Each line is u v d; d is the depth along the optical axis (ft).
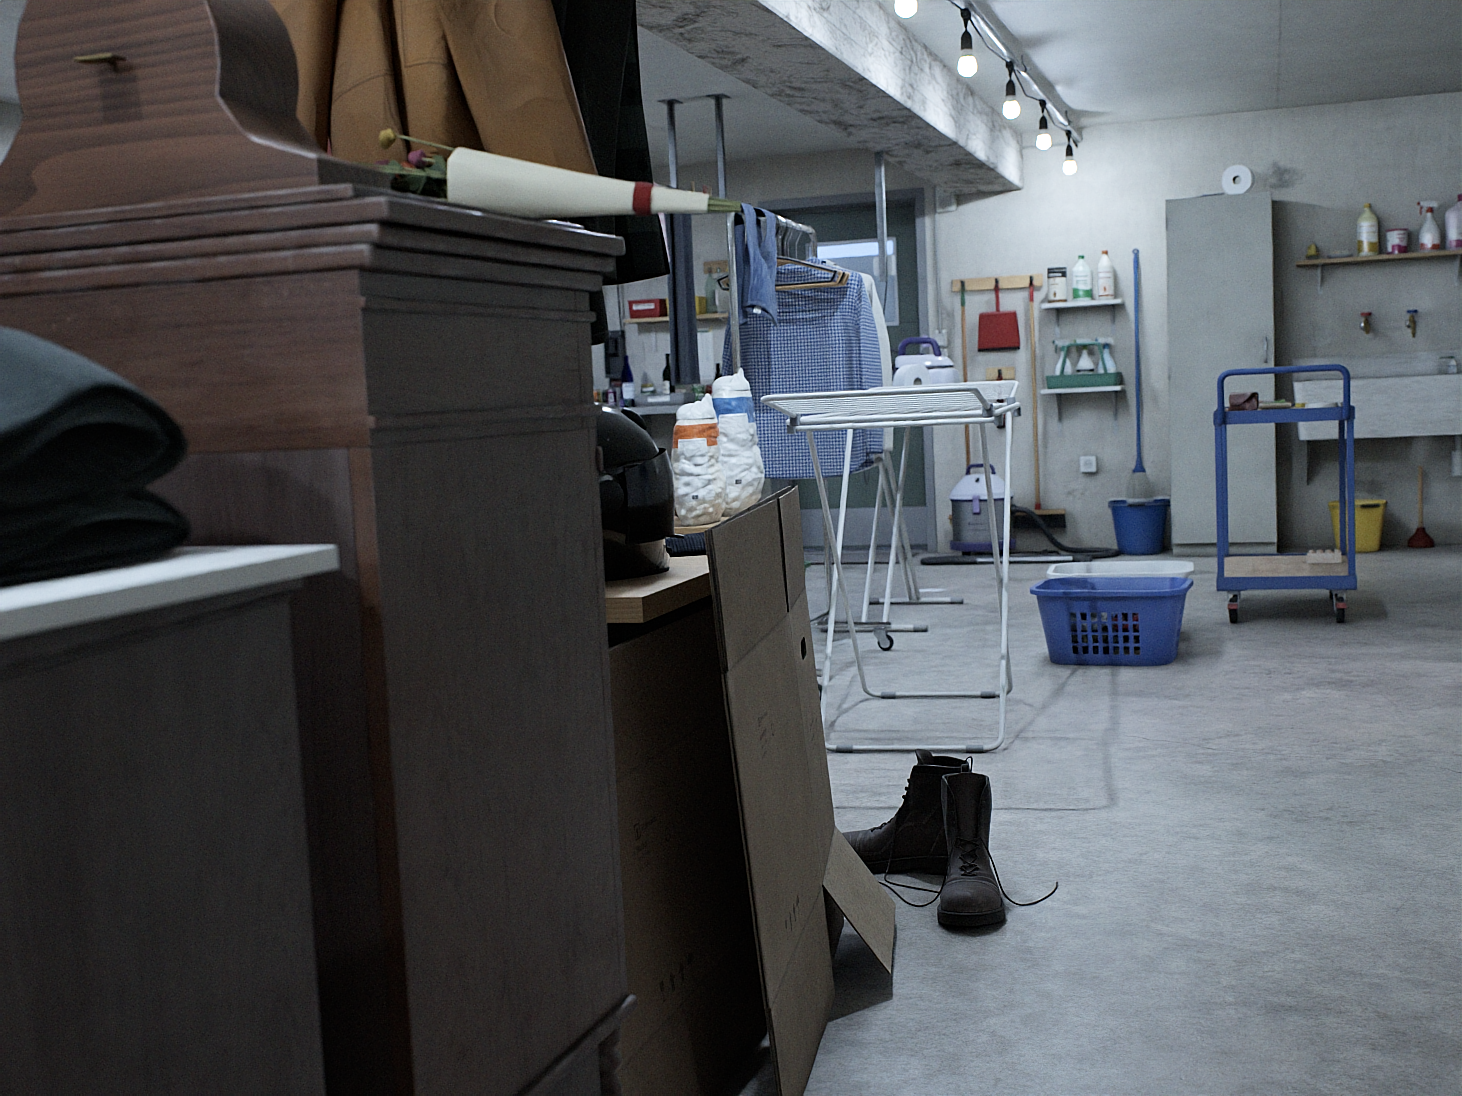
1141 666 18.148
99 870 3.169
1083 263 29.402
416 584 4.398
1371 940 9.257
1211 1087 7.470
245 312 4.277
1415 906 9.794
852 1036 8.250
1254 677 17.192
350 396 4.199
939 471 31.018
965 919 9.684
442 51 5.786
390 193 4.301
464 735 4.631
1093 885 10.487
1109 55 22.948
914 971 9.115
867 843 10.990
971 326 30.540
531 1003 4.996
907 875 10.891
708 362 32.155
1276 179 28.672
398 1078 4.379
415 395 4.405
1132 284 29.591
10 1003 2.909
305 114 5.840
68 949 3.071
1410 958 8.952
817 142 29.765
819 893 8.628
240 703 3.691
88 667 3.151
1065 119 27.085
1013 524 30.602
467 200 5.075
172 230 4.324
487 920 4.744
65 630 3.064
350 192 4.136
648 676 7.416
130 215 4.363
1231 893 10.197
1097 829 11.766
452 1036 4.550
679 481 14.471
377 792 4.303
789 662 8.492
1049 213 29.893
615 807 5.592
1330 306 28.632
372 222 4.146
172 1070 3.395
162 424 3.746
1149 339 29.606
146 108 4.451
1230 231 27.589
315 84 5.809
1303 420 20.208
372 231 4.126
